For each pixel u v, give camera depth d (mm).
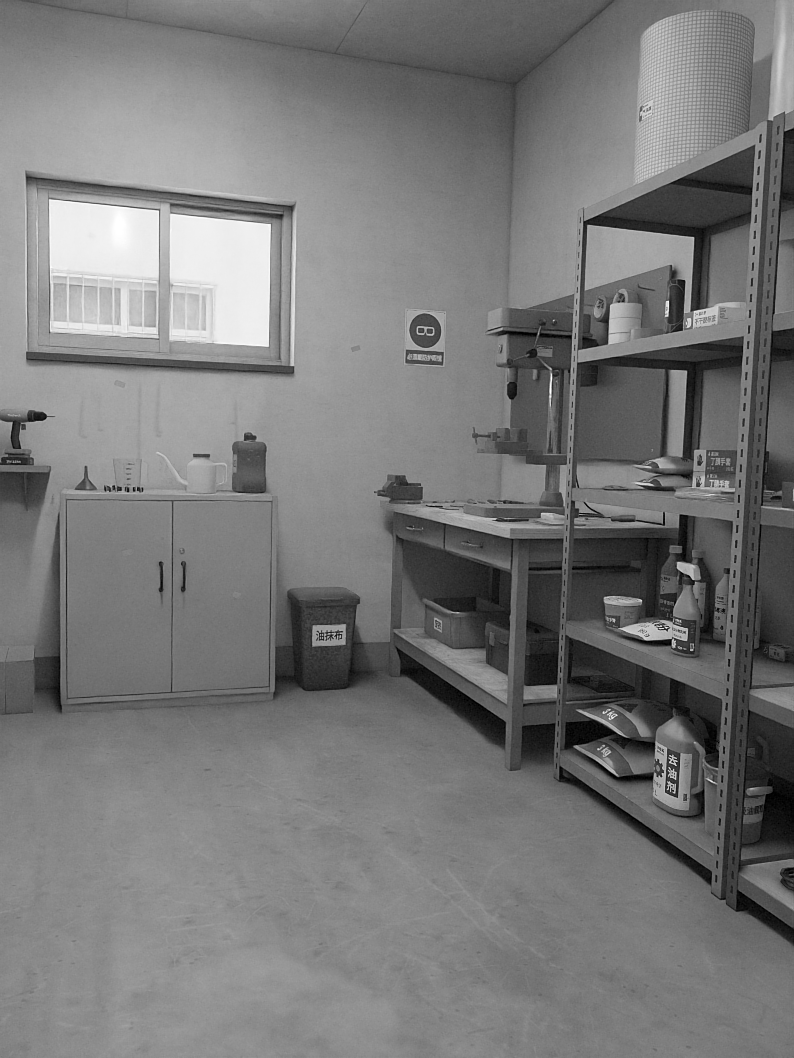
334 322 4420
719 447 3108
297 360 4379
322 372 4423
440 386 4622
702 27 2661
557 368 3667
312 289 4371
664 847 2647
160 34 4054
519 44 4151
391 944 2090
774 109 2559
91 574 3763
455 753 3418
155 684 3886
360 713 3899
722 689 2333
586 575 3948
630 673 3625
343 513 4521
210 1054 1697
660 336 2586
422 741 3548
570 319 3619
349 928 2155
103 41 3983
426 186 4504
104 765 3191
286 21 3988
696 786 2602
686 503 2474
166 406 4206
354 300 4441
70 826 2680
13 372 3989
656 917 2245
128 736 3512
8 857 2471
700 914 2265
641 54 2824
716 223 3100
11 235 3938
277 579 4445
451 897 2317
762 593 2909
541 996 1906
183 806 2850
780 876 2266
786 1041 1780
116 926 2135
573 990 1930
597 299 3692
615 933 2165
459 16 3899
